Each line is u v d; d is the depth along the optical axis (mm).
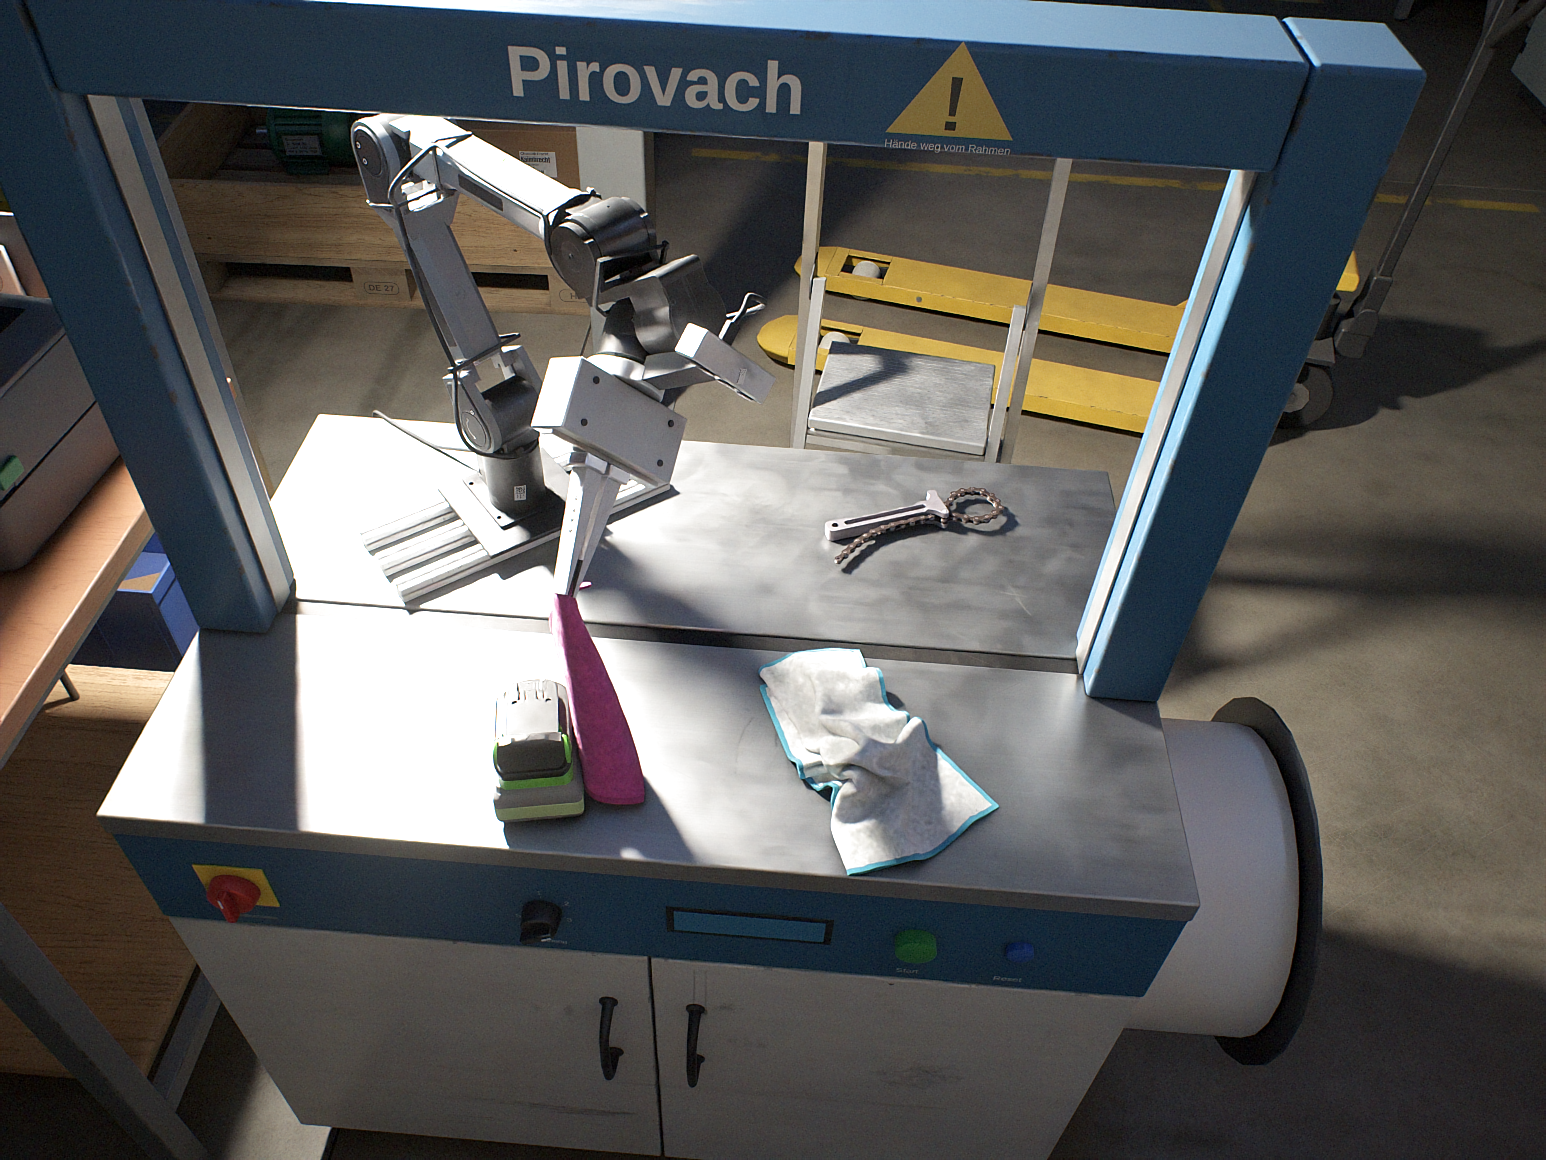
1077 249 3574
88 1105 1708
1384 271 2698
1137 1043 1830
